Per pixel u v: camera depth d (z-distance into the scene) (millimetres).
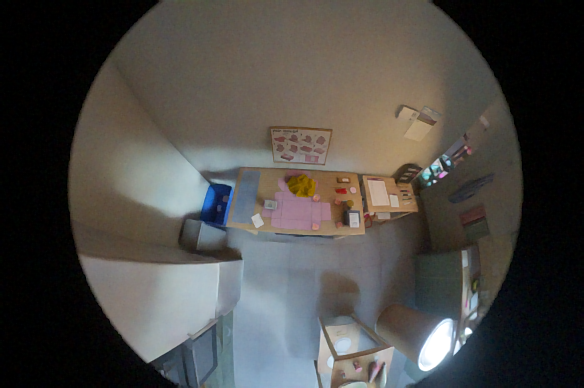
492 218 554
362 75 508
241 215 1090
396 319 899
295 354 983
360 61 445
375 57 406
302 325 1200
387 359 407
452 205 1260
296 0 231
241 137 974
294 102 706
